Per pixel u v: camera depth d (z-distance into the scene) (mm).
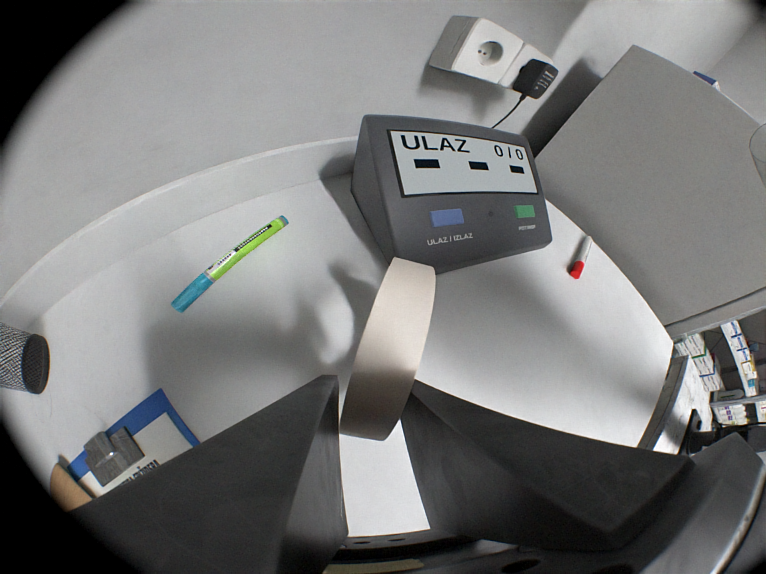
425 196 180
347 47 96
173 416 74
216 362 115
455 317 201
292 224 197
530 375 192
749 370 601
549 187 425
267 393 120
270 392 121
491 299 223
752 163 111
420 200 178
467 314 206
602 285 302
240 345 130
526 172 234
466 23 89
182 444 64
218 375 111
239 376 118
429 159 174
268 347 138
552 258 290
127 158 56
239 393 111
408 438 64
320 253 192
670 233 289
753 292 192
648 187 277
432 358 176
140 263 113
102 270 85
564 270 285
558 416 175
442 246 195
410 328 70
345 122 192
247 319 142
